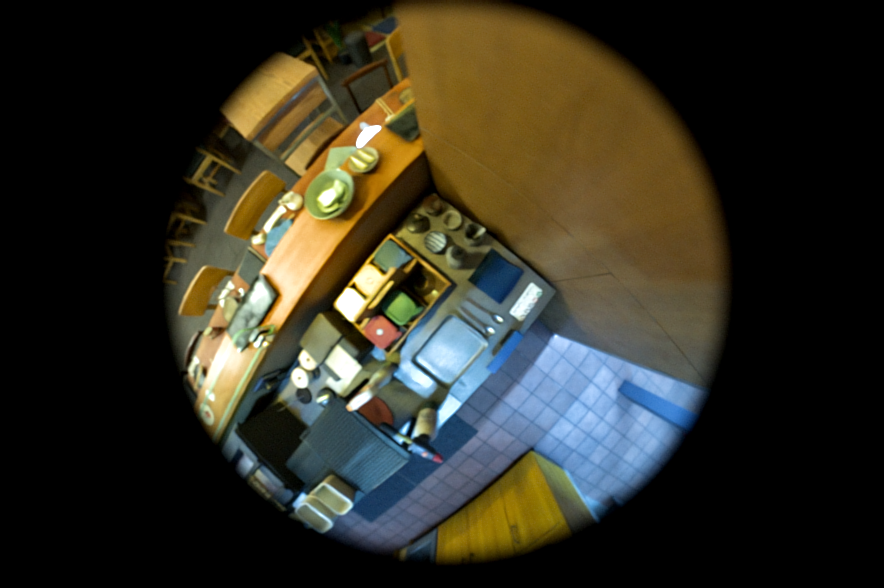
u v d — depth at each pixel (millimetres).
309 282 512
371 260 663
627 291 395
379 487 1445
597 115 174
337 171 479
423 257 714
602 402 1444
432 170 616
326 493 459
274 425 582
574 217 352
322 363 567
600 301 535
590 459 1402
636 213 237
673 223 199
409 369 687
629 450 1386
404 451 484
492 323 690
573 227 378
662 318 355
